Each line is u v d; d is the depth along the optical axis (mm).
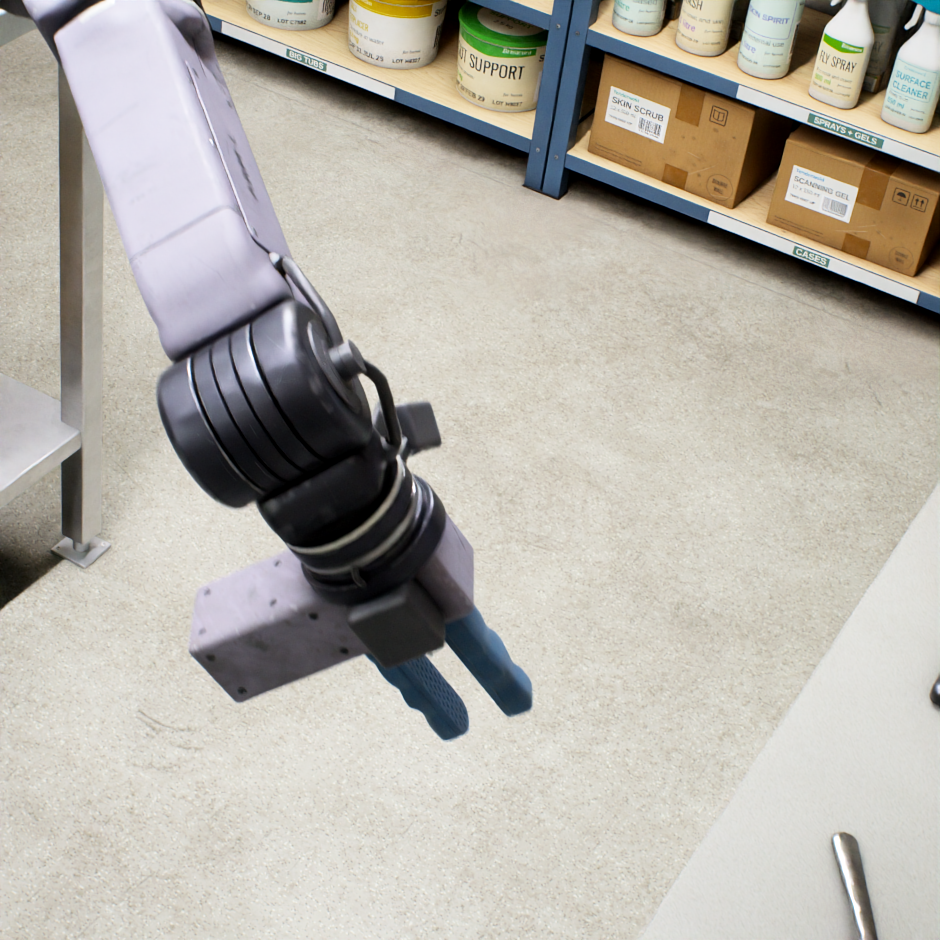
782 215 3480
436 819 2454
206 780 2459
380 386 840
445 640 916
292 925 2300
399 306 3338
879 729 1378
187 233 838
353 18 3776
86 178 2368
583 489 3007
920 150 3258
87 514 2700
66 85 2301
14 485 2515
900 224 3376
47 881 2307
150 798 2425
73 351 2531
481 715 2605
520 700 944
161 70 868
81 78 884
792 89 3372
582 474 3036
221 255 830
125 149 863
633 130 3553
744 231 3504
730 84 3376
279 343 803
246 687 922
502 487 2987
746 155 3464
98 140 870
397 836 2425
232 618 905
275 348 803
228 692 925
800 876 1263
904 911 1251
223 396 807
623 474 3048
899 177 3339
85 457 2633
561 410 3160
